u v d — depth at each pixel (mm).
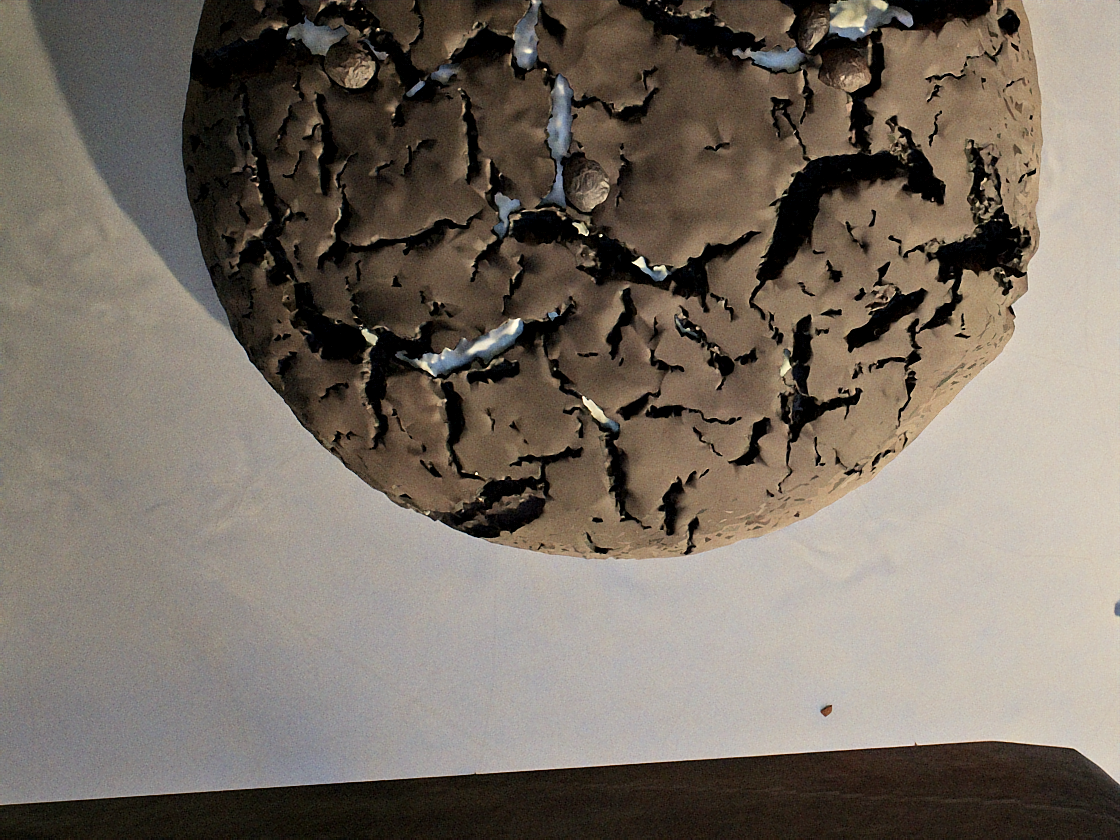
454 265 223
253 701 248
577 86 220
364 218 223
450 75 221
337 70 220
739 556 247
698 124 221
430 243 223
